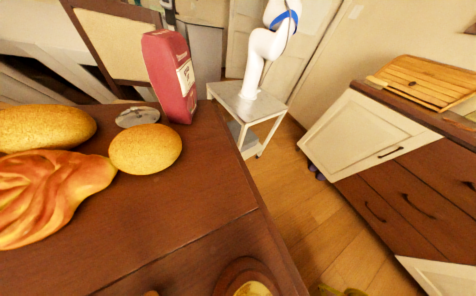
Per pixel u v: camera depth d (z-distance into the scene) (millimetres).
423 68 650
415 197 643
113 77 674
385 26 878
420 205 634
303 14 1025
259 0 1733
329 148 1008
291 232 847
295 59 1345
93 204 186
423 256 660
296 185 1109
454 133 507
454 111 713
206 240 183
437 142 552
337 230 916
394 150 654
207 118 377
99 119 294
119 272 148
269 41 454
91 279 140
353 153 860
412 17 774
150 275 151
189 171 251
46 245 151
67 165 175
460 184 523
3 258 138
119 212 185
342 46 1125
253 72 580
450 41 683
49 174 166
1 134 175
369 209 810
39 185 154
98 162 196
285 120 1829
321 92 1381
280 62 1286
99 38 558
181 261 164
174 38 220
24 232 137
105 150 246
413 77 662
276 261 183
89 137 250
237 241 190
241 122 569
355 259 814
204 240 183
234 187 247
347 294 590
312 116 1542
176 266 160
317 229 893
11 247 138
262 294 134
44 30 594
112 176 204
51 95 859
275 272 175
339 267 769
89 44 571
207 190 232
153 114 324
